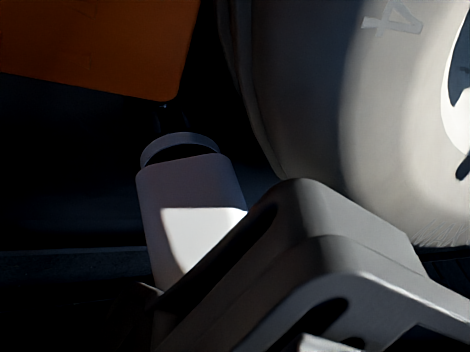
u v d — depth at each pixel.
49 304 1.236
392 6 0.099
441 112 0.164
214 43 0.177
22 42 0.135
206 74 0.186
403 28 0.106
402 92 0.123
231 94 0.198
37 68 0.142
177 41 0.149
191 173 0.155
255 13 0.109
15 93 0.159
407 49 0.112
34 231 0.205
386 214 0.169
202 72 0.184
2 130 0.167
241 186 0.246
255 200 0.260
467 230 0.214
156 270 0.134
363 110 0.121
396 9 0.101
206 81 0.188
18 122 0.168
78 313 1.261
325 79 0.111
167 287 0.131
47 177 0.190
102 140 0.188
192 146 0.167
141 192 0.150
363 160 0.138
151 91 0.159
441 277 2.225
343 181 0.143
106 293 1.330
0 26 0.130
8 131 0.169
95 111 0.177
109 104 0.177
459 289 2.215
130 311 0.118
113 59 0.147
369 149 0.135
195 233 0.140
